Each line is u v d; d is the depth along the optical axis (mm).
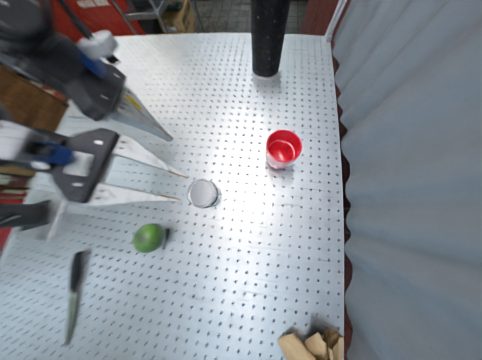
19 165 137
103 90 187
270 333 264
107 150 185
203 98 407
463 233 124
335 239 300
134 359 262
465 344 118
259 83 411
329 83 400
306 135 362
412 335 157
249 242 310
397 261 183
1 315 291
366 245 248
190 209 331
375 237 234
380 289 214
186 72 437
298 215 316
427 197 164
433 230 147
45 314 288
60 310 289
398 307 182
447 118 152
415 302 163
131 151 205
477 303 106
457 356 121
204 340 266
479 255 114
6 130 101
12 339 278
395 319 180
